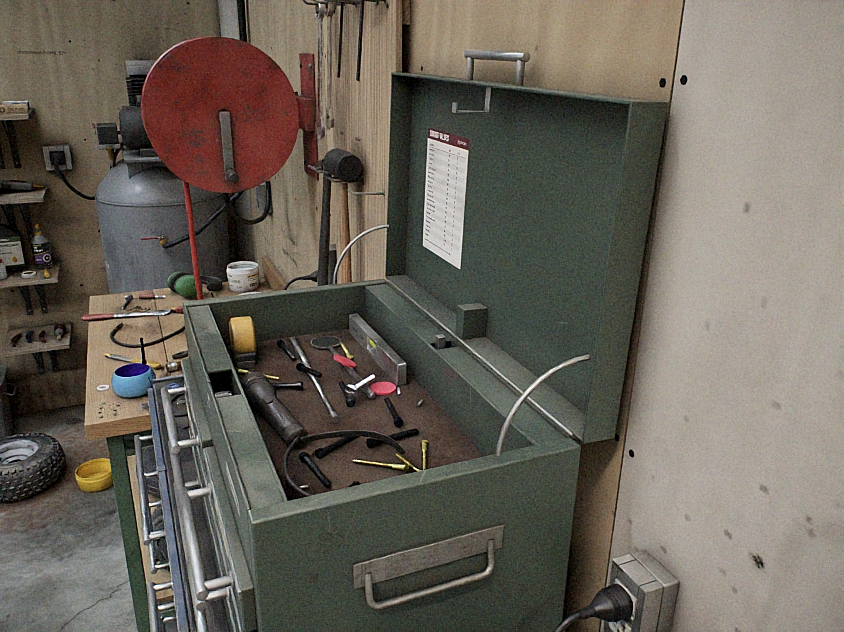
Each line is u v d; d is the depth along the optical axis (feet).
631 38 2.357
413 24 3.971
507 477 2.462
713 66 2.055
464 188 3.506
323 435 2.854
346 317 4.238
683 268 2.269
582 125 2.588
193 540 2.631
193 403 3.446
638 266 2.372
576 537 3.069
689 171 2.193
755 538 2.135
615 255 2.318
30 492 8.992
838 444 1.836
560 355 2.862
